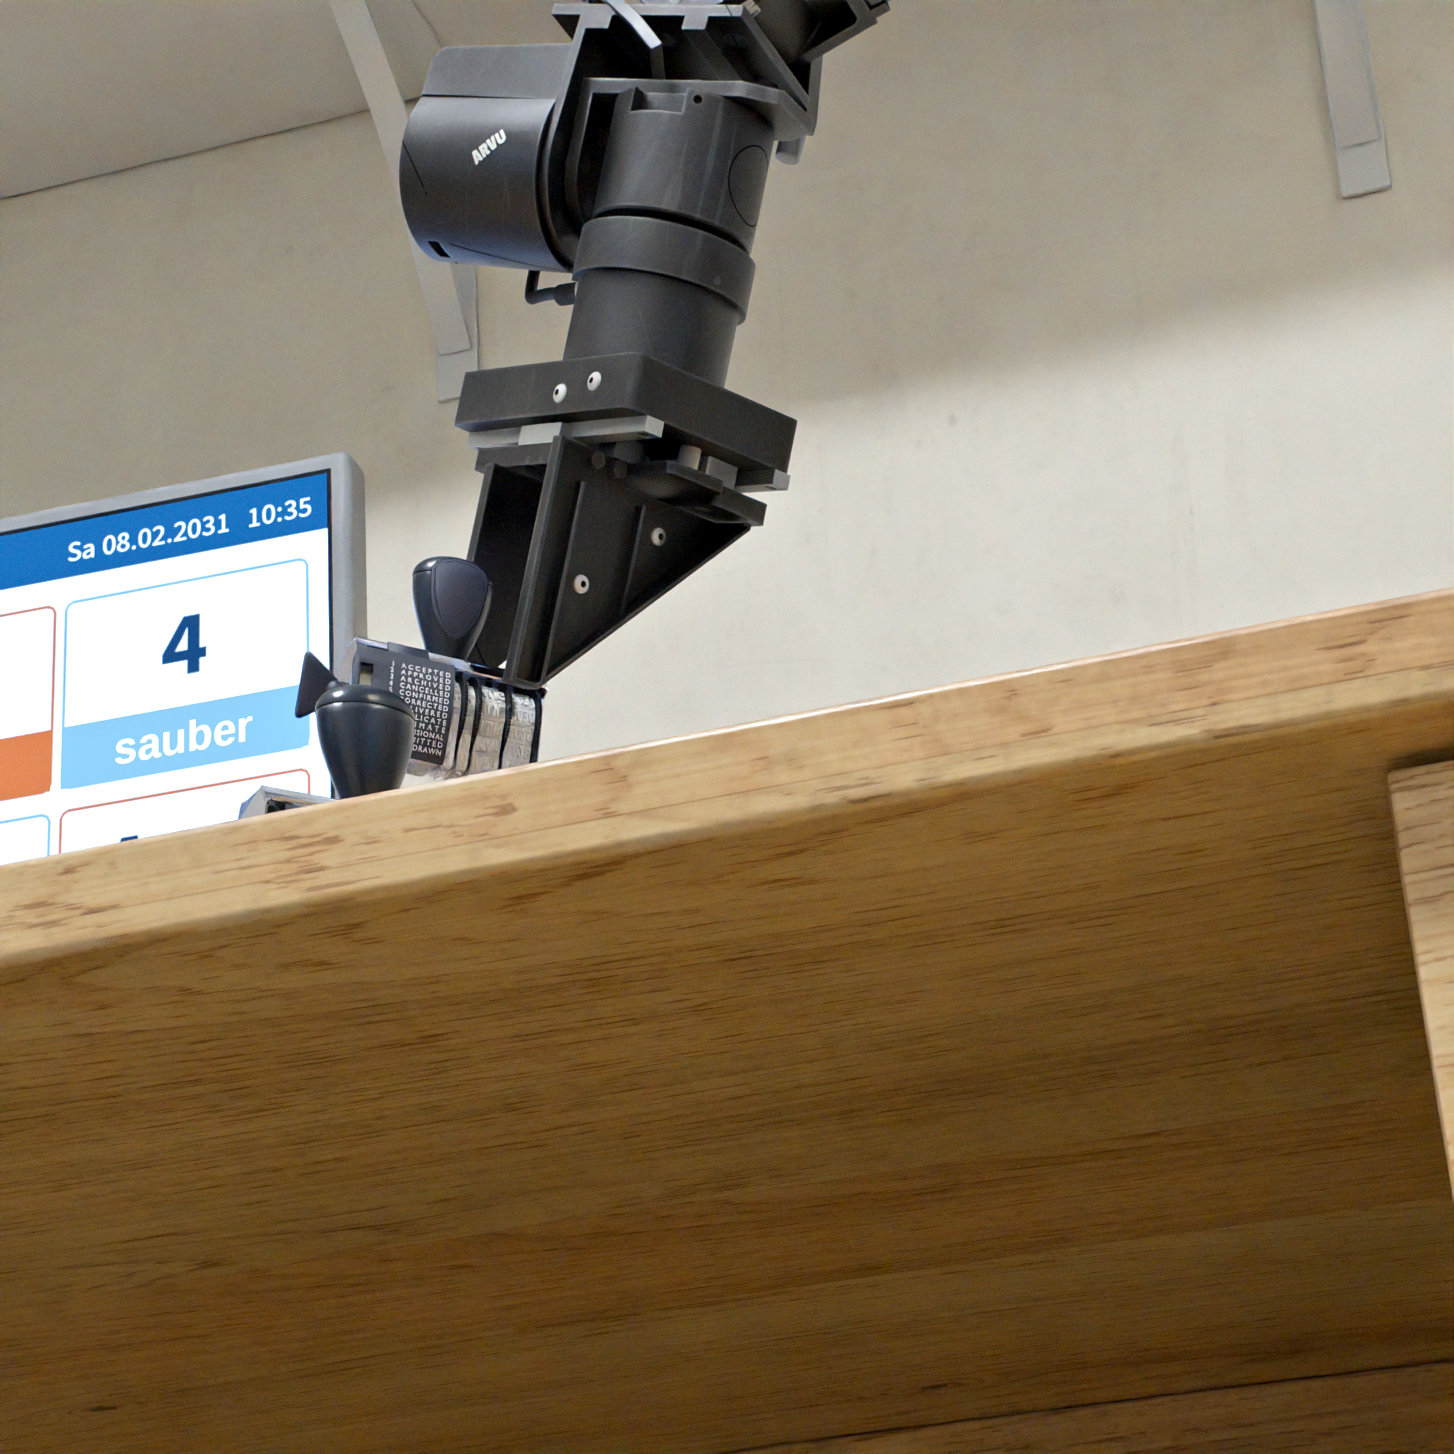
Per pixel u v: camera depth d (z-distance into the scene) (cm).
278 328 171.4
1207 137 158.3
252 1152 85.6
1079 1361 114.0
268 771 139.9
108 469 171.4
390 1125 84.3
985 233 160.2
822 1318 106.1
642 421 100.1
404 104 162.7
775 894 71.0
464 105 108.6
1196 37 160.7
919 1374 114.3
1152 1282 104.4
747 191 105.5
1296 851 70.7
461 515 163.4
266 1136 84.4
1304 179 155.8
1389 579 146.6
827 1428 121.4
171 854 71.5
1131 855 70.3
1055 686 66.5
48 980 72.9
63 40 167.7
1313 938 75.8
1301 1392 118.0
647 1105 84.2
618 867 69.0
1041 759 65.9
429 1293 99.9
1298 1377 118.3
